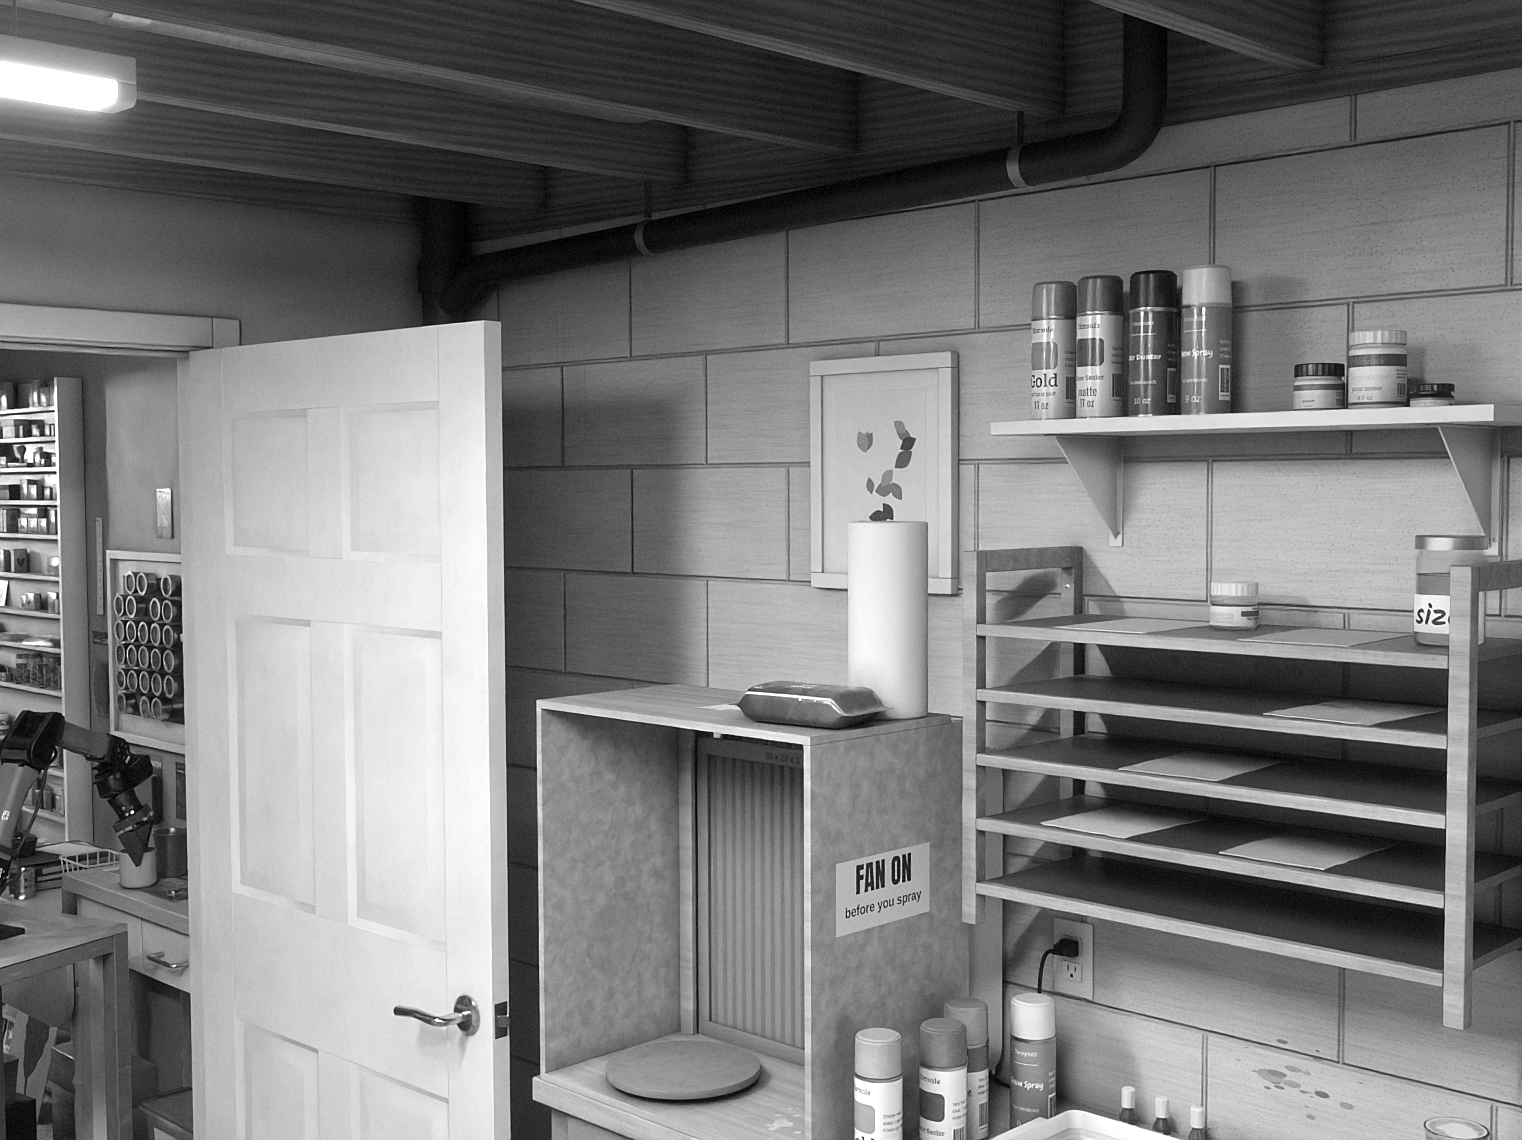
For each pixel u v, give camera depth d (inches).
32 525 199.44
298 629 120.83
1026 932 105.21
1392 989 89.16
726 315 121.14
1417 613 80.94
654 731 112.77
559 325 133.97
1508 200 83.51
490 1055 107.69
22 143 117.90
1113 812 96.18
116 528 187.96
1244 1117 95.39
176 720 179.08
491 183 130.67
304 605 119.59
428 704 110.75
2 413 201.07
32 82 73.64
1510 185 83.41
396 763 113.26
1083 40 99.87
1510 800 81.73
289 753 121.78
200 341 128.89
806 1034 91.38
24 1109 182.94
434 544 109.91
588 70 95.95
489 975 107.44
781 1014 109.66
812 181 114.78
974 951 103.04
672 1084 102.41
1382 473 88.44
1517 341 83.48
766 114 106.02
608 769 110.06
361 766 116.05
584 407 132.27
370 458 113.82
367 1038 116.61
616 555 130.35
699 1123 98.71
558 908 107.52
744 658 121.24
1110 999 101.18
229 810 127.30
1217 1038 96.36
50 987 164.54
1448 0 85.14
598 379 130.99
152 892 150.55
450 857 109.61
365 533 114.59
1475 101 84.42
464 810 108.45
